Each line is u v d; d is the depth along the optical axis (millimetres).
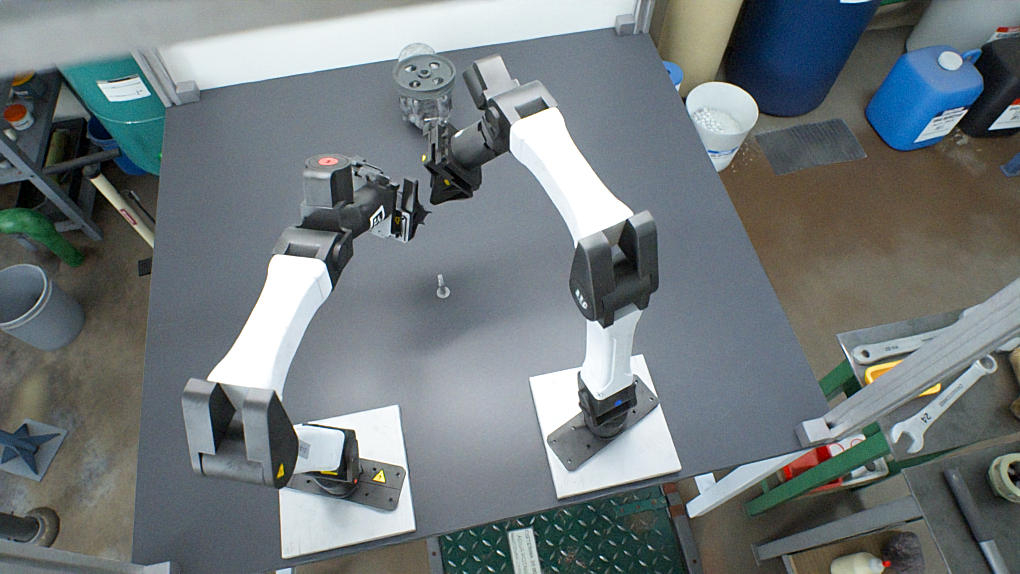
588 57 1507
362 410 1073
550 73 1480
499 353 1125
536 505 995
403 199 892
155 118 1837
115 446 1919
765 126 2573
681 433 1051
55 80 2166
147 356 1123
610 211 689
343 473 927
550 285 1194
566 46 1527
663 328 1148
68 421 1959
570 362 1116
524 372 1107
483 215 1275
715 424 1059
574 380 1081
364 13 166
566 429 1028
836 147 2510
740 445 1040
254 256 1229
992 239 2294
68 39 153
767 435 1048
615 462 1011
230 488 1008
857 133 2555
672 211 1279
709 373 1104
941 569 1734
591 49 1522
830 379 1286
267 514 988
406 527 962
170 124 1406
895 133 2450
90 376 2035
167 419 1065
